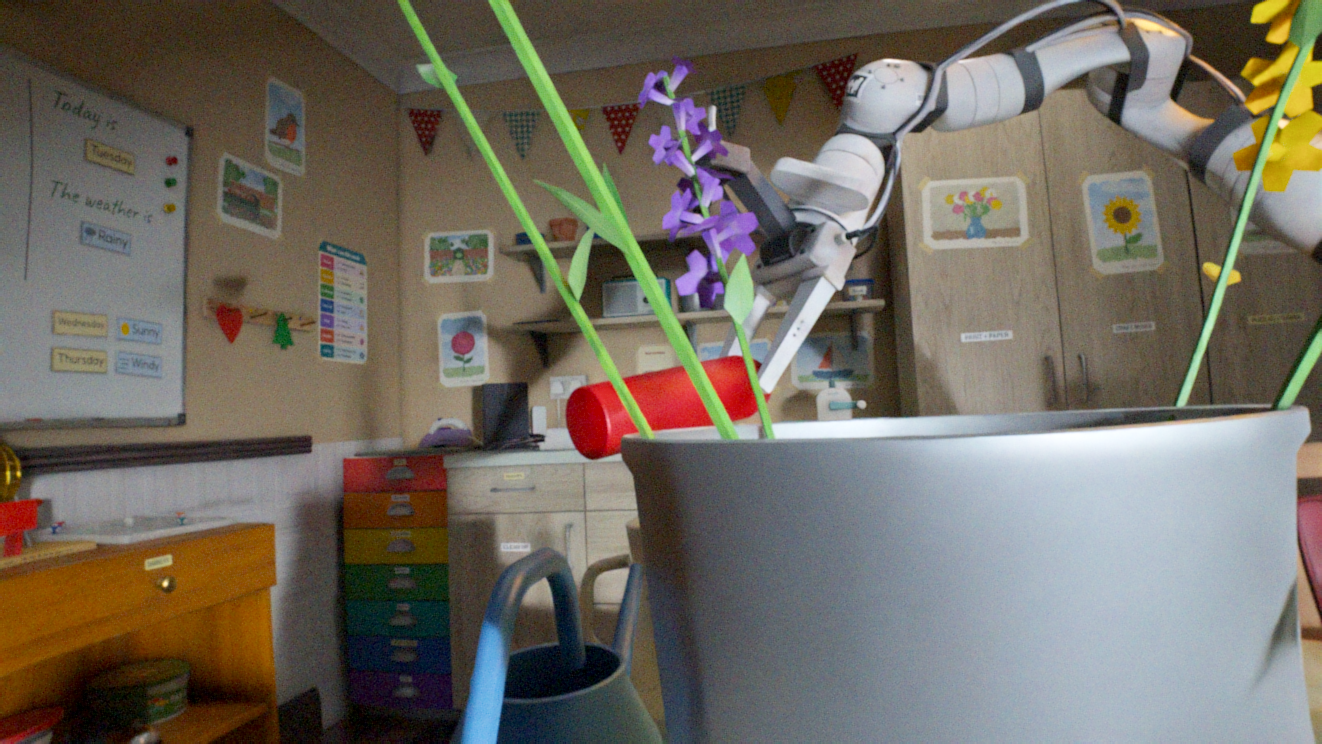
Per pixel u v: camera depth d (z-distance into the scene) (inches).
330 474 107.10
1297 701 6.32
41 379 64.56
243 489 90.05
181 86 82.98
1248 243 87.19
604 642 94.89
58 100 67.56
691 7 115.47
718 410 6.65
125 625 51.51
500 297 125.30
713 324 118.73
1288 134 10.54
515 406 110.47
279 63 100.53
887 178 110.82
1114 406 88.70
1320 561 38.31
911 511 5.76
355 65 118.87
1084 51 31.31
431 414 125.79
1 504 47.95
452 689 102.53
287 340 97.11
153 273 77.84
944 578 5.69
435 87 130.04
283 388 98.57
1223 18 108.76
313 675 99.57
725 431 6.68
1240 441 5.67
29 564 48.56
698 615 7.06
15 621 44.90
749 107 120.46
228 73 90.70
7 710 60.85
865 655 5.92
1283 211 26.99
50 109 66.82
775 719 6.41
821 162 29.55
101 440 70.71
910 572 5.77
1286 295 86.00
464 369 125.38
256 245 95.00
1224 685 5.75
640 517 8.31
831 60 117.53
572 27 119.81
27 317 63.69
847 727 6.02
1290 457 6.38
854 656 5.97
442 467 105.26
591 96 125.26
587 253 10.12
